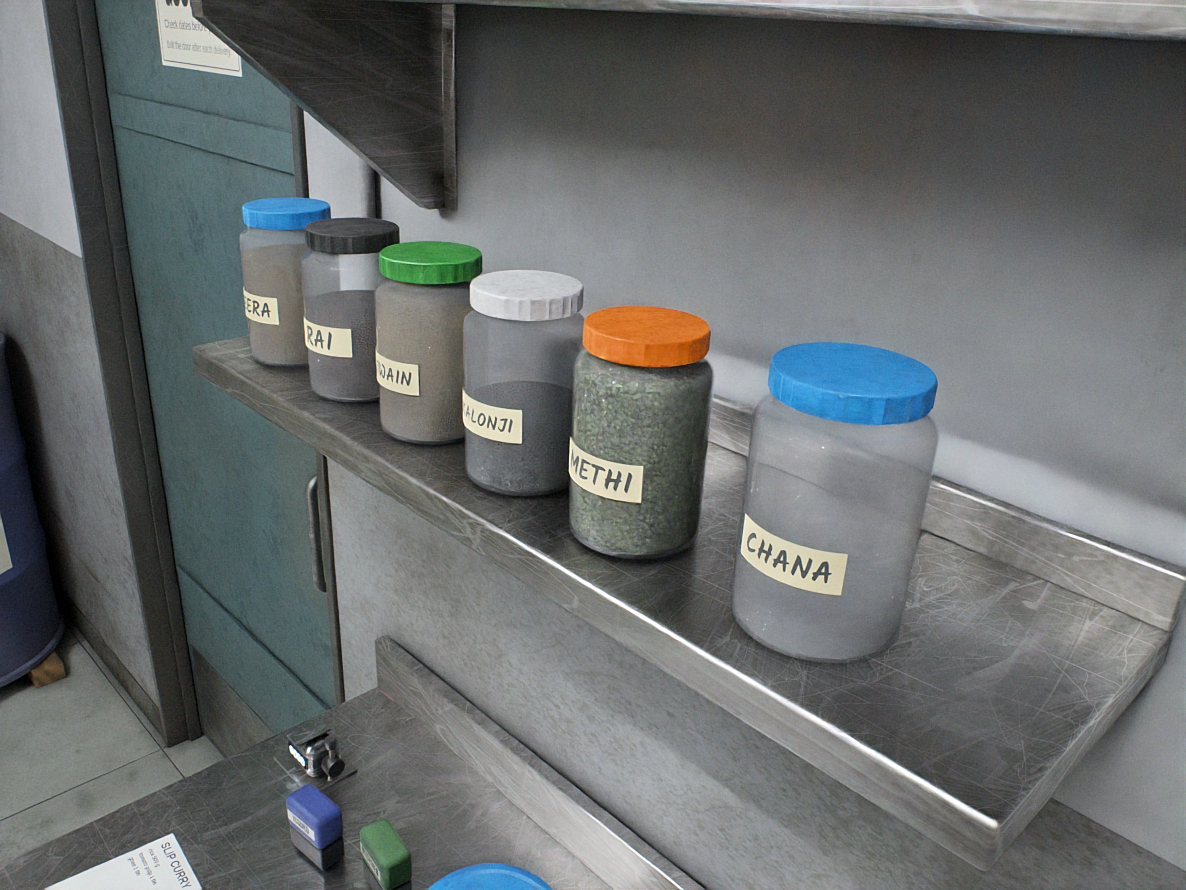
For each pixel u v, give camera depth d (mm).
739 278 793
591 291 923
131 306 2045
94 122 1883
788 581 544
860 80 674
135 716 2577
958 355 673
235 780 1231
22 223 2258
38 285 2285
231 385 966
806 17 377
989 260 641
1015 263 629
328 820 1083
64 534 2730
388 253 781
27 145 2082
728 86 753
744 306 797
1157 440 593
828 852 884
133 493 2193
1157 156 553
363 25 919
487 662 1232
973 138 627
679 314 658
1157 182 557
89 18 1815
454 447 814
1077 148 584
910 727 513
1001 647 584
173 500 2204
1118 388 602
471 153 1000
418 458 790
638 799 1074
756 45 726
